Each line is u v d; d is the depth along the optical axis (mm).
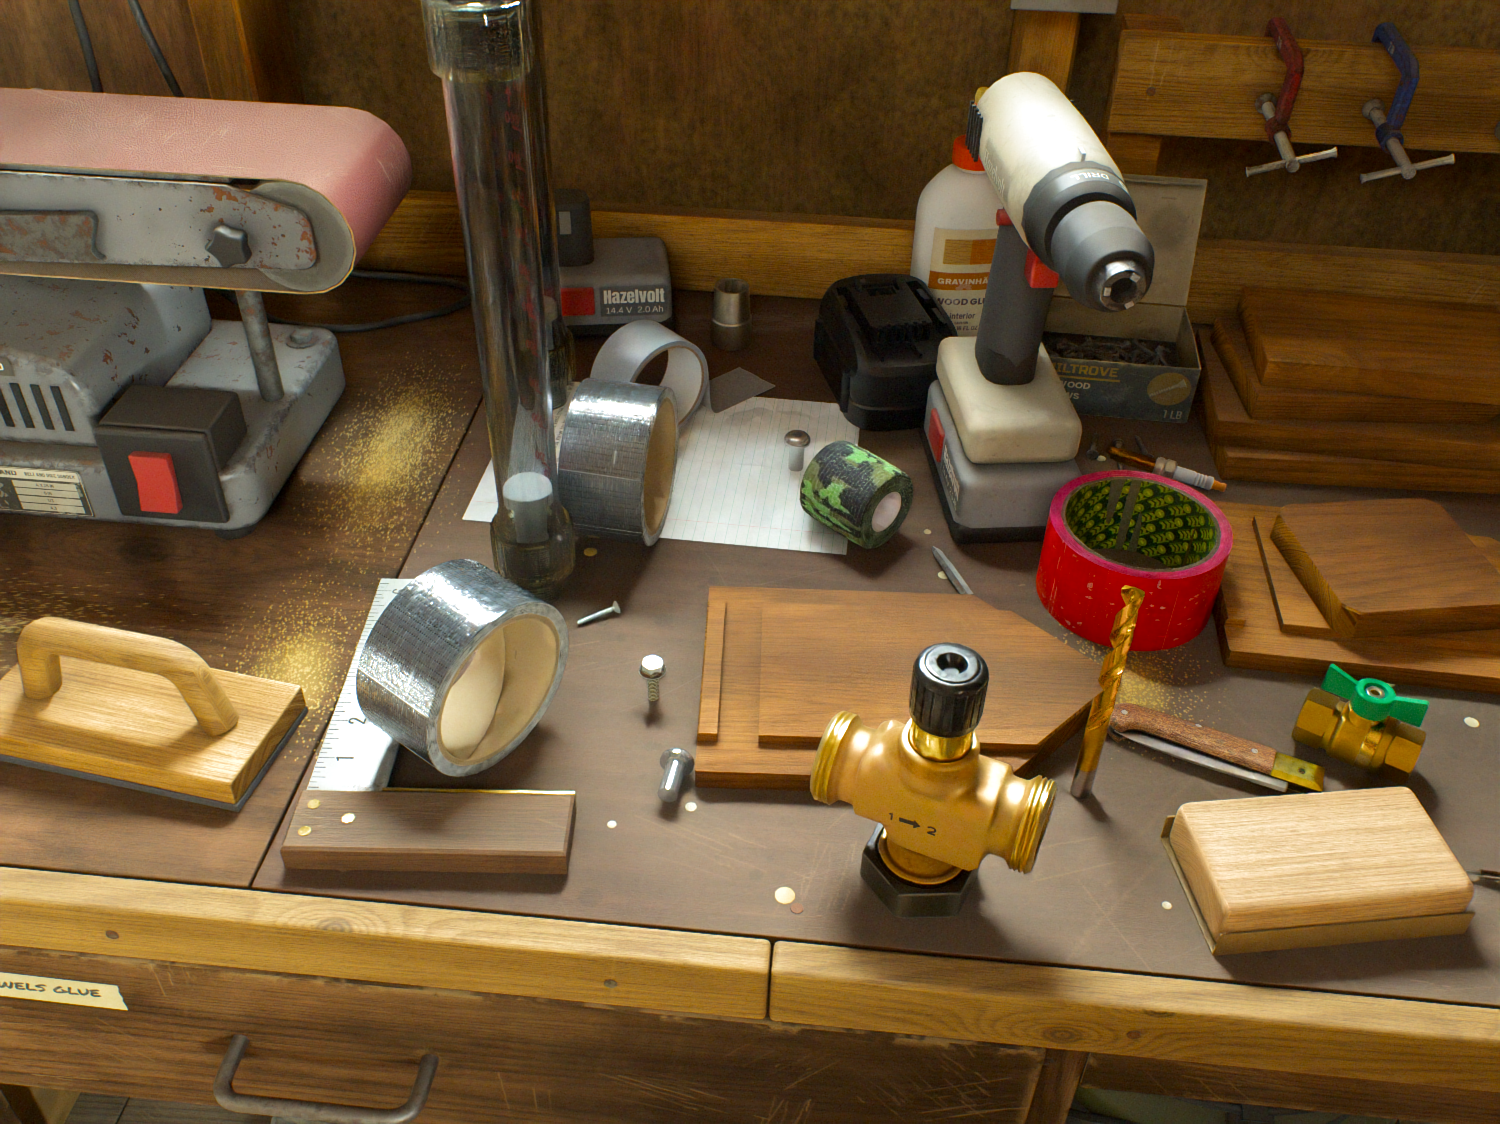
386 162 750
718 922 596
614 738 681
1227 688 719
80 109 753
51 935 612
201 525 793
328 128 739
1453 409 851
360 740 665
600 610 758
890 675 694
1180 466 882
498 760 666
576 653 730
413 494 841
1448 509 851
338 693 703
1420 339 867
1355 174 1059
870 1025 593
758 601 747
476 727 672
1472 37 987
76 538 799
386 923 592
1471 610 719
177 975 654
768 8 1023
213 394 779
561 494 752
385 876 611
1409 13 981
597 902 603
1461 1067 569
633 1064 664
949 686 524
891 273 1031
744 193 1119
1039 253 668
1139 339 981
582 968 587
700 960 580
